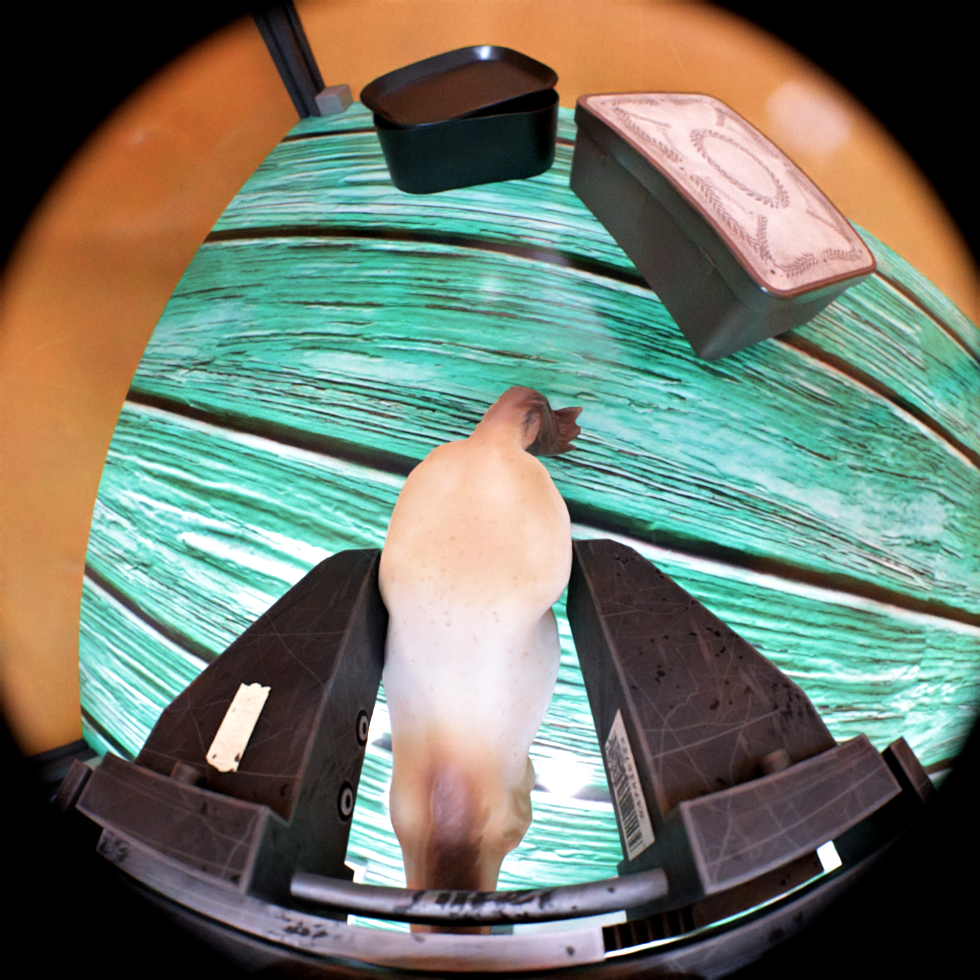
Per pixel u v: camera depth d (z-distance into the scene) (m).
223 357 0.310
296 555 0.279
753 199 0.194
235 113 0.269
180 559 0.284
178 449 0.299
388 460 0.286
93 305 0.231
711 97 0.219
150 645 0.273
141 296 0.288
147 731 0.260
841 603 0.251
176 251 0.309
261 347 0.308
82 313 0.221
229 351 0.310
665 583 0.083
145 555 0.286
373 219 0.324
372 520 0.281
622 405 0.284
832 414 0.275
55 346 0.203
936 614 0.237
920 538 0.251
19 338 0.158
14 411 0.174
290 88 0.310
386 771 0.252
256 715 0.053
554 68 0.288
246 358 0.308
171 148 0.223
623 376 0.288
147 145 0.193
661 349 0.290
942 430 0.265
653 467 0.277
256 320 0.313
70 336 0.217
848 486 0.265
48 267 0.161
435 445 0.286
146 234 0.257
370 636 0.086
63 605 0.256
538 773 0.248
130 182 0.202
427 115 0.254
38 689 0.203
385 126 0.309
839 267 0.184
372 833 0.243
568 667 0.259
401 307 0.305
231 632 0.273
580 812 0.240
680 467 0.276
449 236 0.315
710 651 0.063
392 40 0.265
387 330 0.302
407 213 0.323
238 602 0.276
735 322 0.227
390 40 0.265
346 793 0.056
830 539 0.260
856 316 0.289
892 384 0.276
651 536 0.270
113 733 0.259
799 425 0.275
